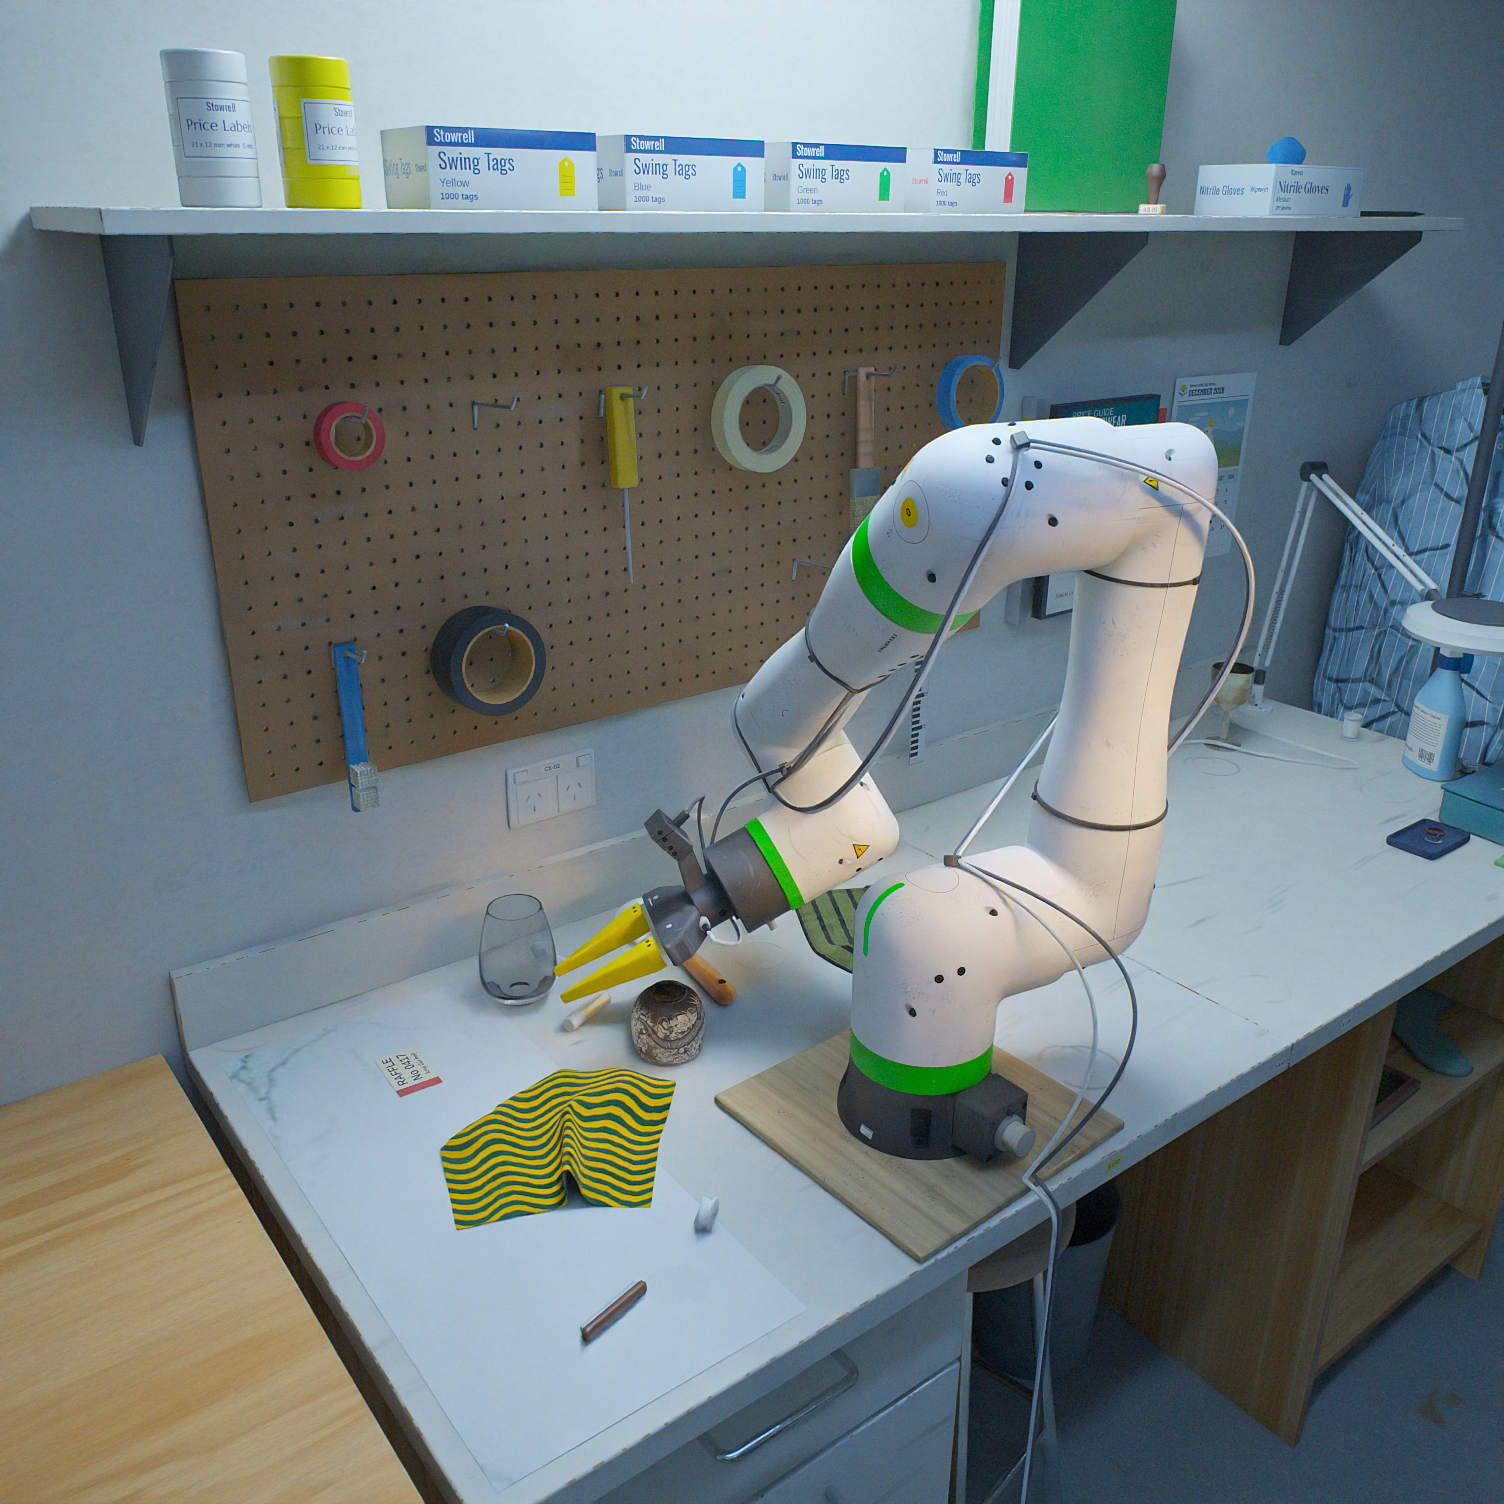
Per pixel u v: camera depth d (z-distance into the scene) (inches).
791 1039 55.89
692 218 47.25
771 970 60.94
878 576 42.79
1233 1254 79.17
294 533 50.70
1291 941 63.79
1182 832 74.91
